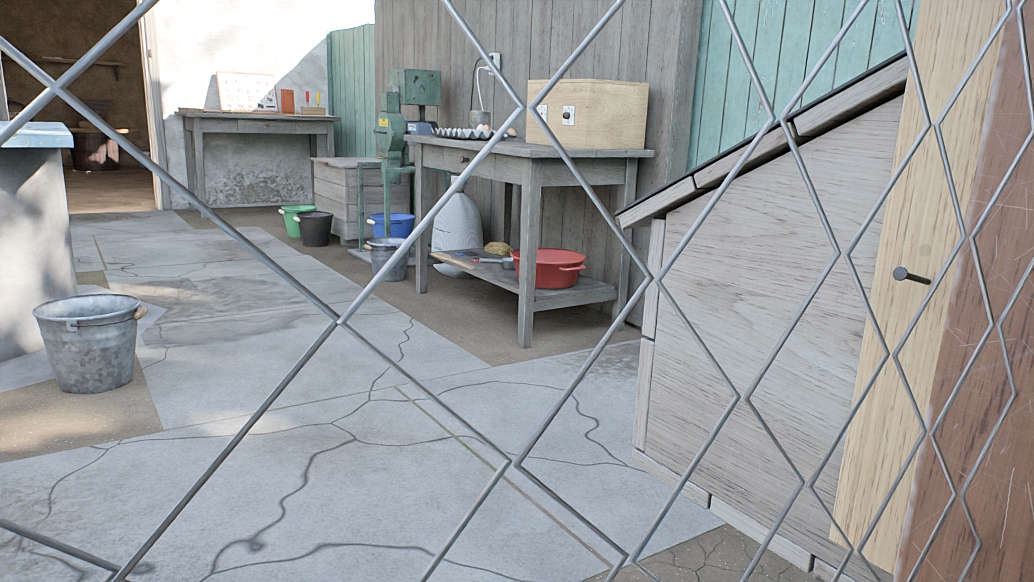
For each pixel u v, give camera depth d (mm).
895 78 454
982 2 390
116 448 1821
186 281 3496
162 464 1751
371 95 5512
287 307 3126
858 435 481
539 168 2558
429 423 2038
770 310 566
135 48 8730
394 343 2709
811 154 520
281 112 6002
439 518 1569
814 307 532
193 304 3114
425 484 1708
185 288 3368
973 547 310
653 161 2818
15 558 1378
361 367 2449
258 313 3020
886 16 2139
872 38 2188
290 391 2223
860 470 482
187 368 2377
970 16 396
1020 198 281
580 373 149
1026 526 292
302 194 6262
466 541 1490
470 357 2591
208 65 5611
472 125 3335
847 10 2239
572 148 2652
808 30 2359
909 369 446
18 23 8047
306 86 6066
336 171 4483
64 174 7824
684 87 2718
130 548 1422
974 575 311
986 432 301
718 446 628
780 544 583
